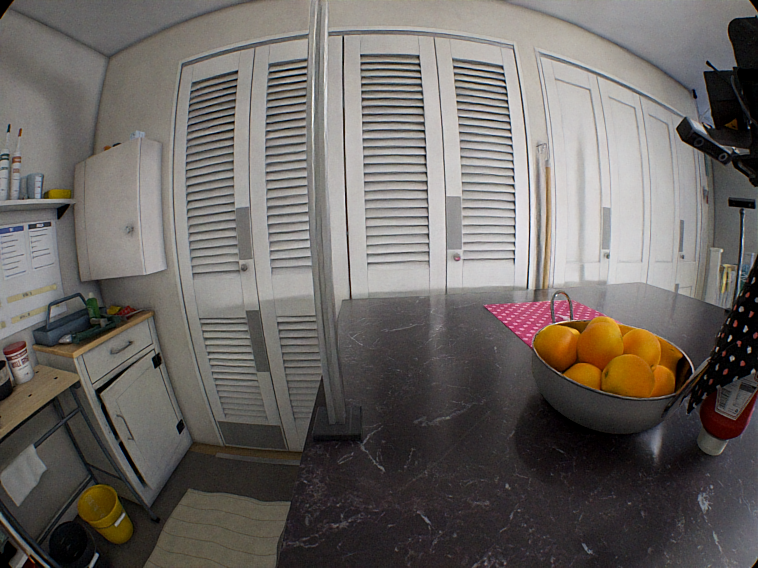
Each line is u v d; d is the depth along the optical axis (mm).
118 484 756
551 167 1114
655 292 855
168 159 1012
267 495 1044
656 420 205
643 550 101
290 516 205
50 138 613
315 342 1230
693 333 456
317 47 245
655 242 1227
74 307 903
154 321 1164
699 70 718
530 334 601
